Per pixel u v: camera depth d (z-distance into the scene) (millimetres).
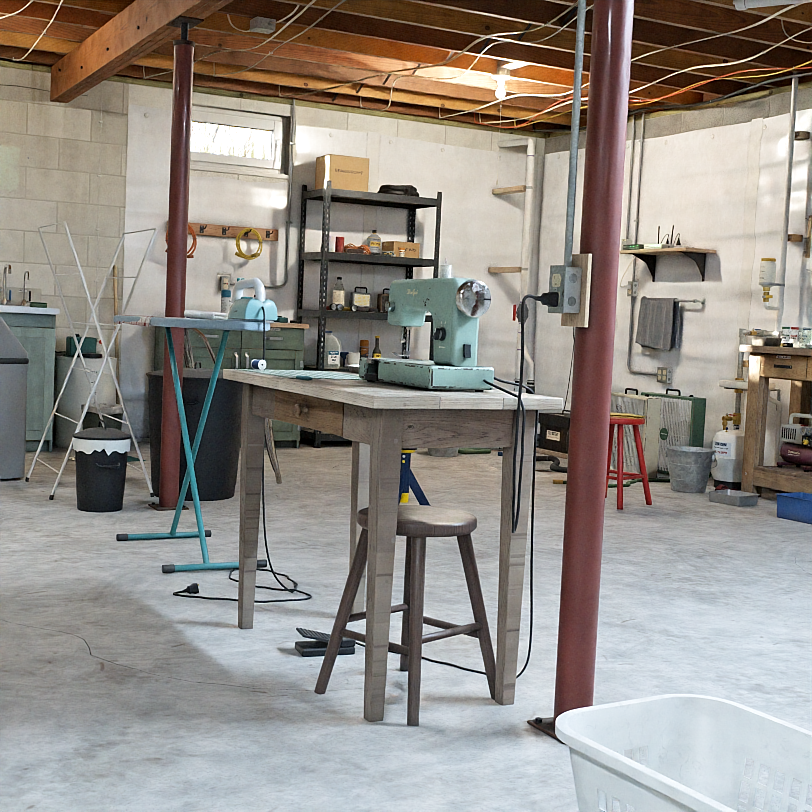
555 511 6049
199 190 8318
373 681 2770
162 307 8267
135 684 2973
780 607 4148
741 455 7157
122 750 2528
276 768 2469
